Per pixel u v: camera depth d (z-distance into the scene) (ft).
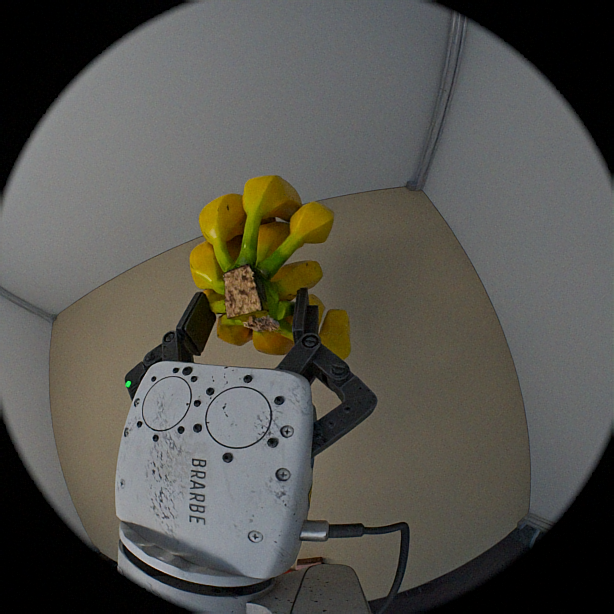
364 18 0.501
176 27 0.321
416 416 1.401
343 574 0.165
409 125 1.449
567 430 0.666
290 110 1.212
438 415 1.380
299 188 1.985
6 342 0.873
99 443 1.373
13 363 0.948
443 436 1.311
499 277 1.473
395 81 1.025
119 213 1.442
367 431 1.402
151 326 1.831
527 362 1.243
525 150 0.725
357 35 0.650
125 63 0.373
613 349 0.357
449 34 0.469
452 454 1.241
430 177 1.950
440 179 1.809
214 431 0.247
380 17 0.475
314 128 1.406
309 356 0.371
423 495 1.142
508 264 1.326
